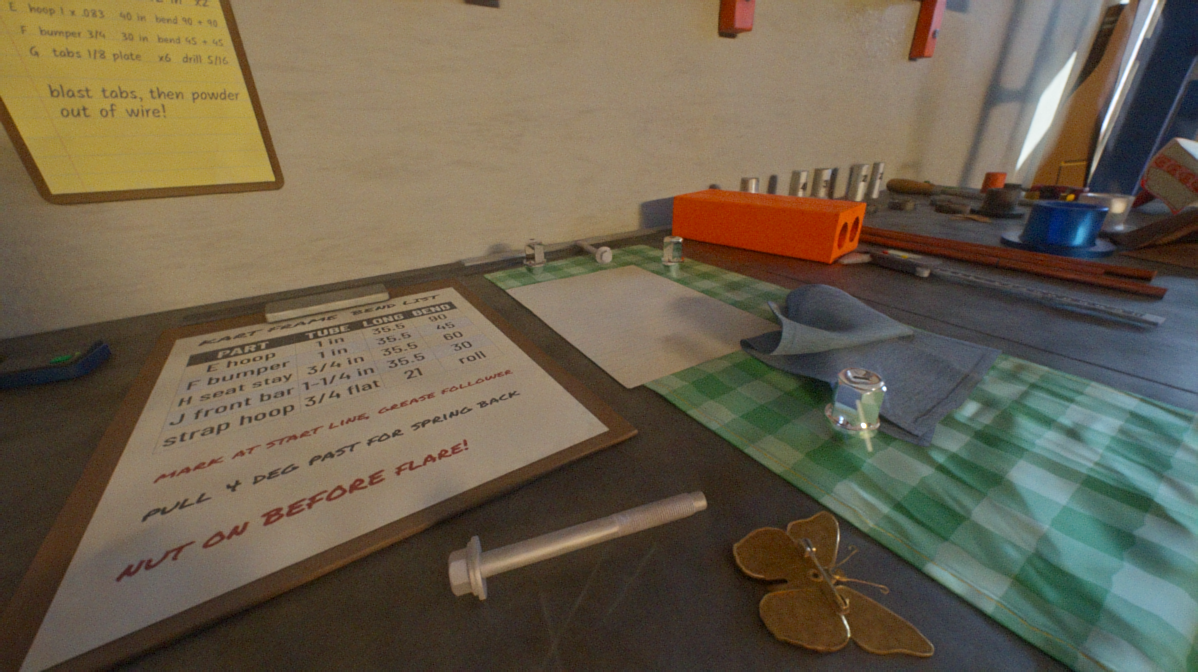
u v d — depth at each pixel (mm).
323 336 331
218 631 141
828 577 151
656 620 142
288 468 203
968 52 1074
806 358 282
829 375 257
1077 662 128
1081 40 1469
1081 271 445
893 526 173
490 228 551
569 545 153
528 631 140
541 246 457
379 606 148
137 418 240
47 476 205
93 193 352
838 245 510
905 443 218
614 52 565
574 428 227
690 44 625
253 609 147
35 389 274
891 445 216
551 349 315
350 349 311
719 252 546
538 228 588
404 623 142
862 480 196
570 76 544
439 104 474
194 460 208
